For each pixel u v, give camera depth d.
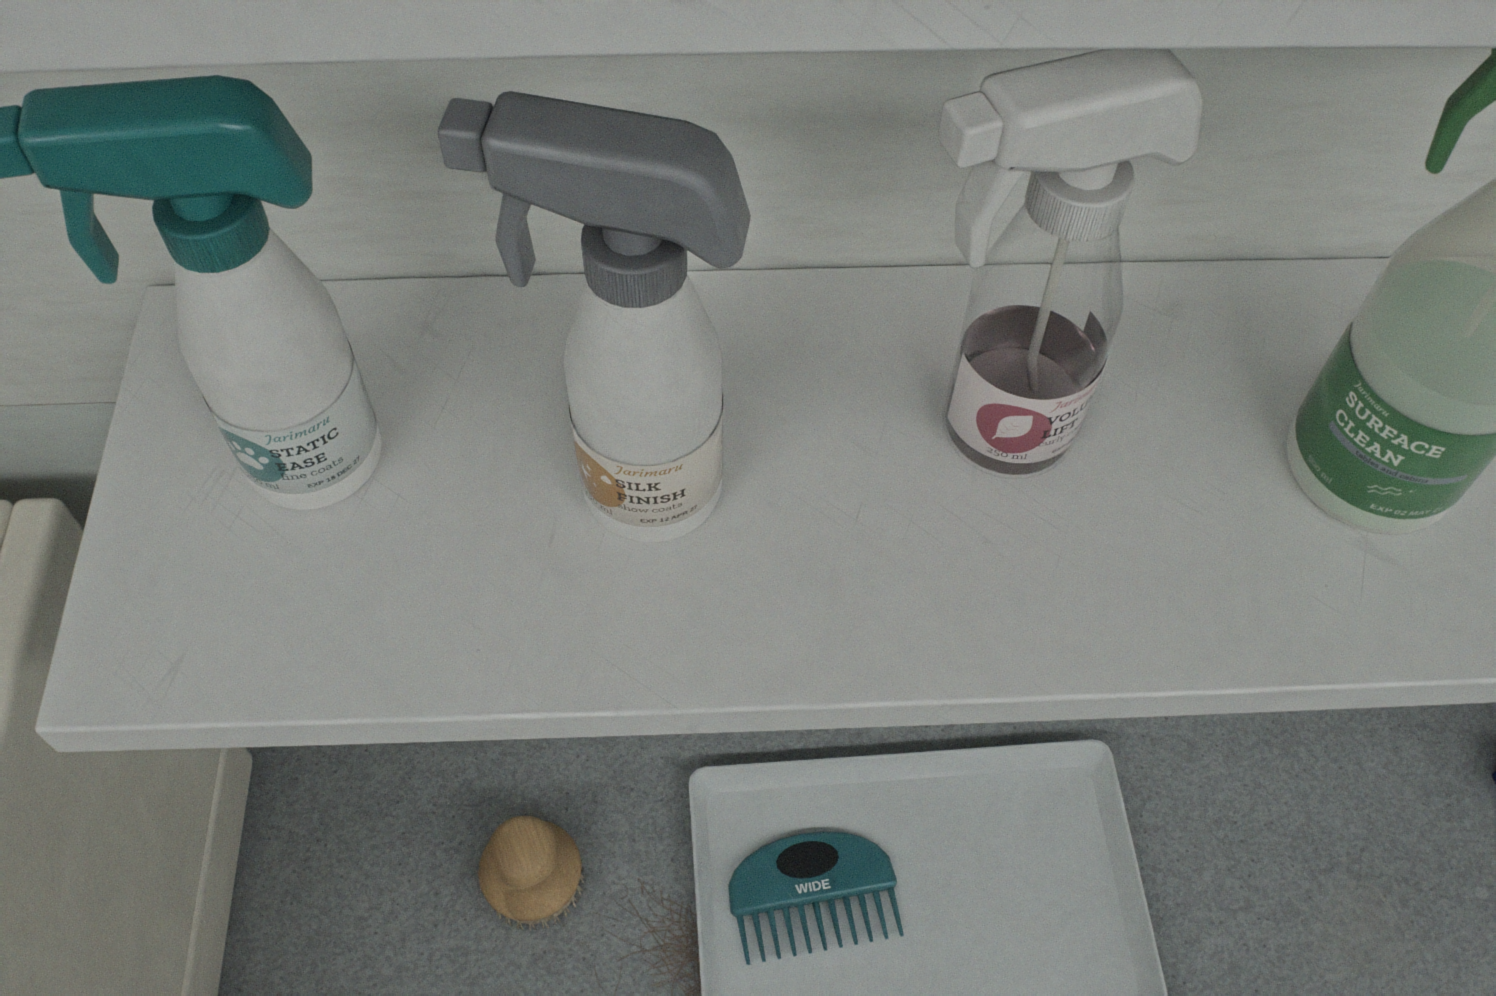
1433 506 0.527
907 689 0.510
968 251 0.455
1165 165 0.581
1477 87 0.413
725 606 0.528
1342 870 0.940
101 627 0.519
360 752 0.979
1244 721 1.001
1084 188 0.446
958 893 0.927
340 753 0.978
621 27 0.246
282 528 0.544
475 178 0.571
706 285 0.616
